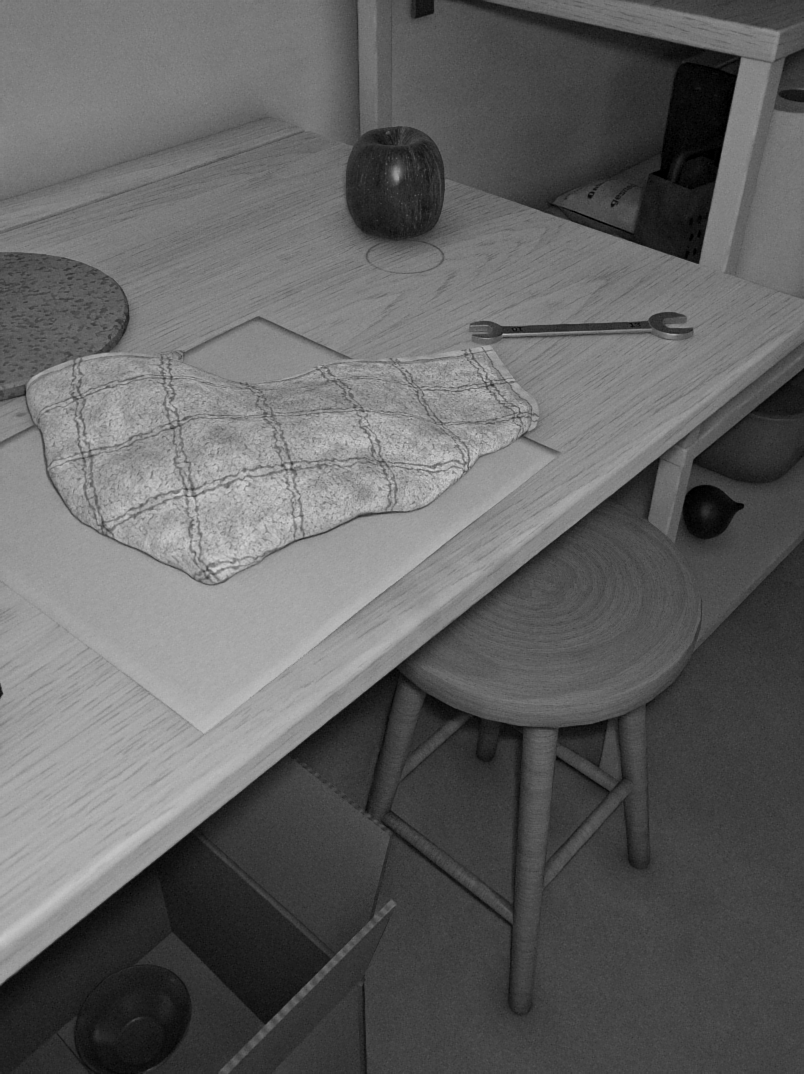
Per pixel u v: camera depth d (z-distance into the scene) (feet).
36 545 1.684
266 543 1.590
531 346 2.200
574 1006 3.624
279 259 2.506
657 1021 3.589
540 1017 3.593
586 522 3.313
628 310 2.327
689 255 3.345
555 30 4.193
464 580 1.636
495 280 2.435
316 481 1.643
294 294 2.369
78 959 3.439
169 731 1.396
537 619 2.971
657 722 4.598
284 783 2.758
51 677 1.468
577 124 4.593
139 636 1.530
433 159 2.504
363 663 1.502
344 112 3.529
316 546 1.687
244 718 1.414
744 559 4.643
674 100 4.369
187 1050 3.468
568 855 3.455
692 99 4.316
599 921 3.867
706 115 4.307
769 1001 3.648
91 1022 3.422
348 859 2.660
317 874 2.758
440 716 4.612
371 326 2.259
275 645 1.519
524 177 4.467
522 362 2.149
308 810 2.719
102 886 1.256
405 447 1.764
